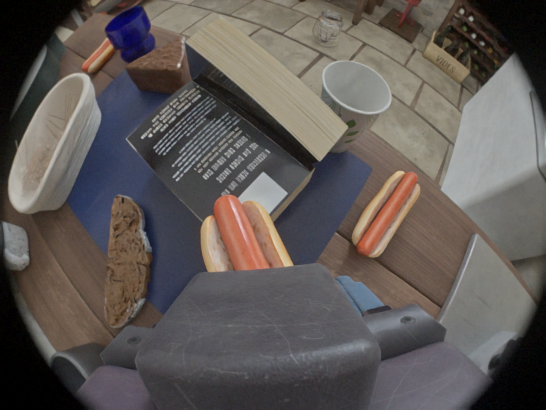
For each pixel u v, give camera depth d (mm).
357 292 96
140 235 280
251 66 205
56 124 315
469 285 278
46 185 237
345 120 251
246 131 238
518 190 578
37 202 230
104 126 340
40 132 282
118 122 342
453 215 322
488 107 974
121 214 289
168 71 294
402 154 1310
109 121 342
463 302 272
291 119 216
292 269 53
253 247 138
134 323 268
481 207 808
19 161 246
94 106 307
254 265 131
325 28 1339
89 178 316
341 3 1703
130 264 274
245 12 1600
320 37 1437
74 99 321
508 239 779
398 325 57
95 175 318
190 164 225
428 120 1386
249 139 236
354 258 303
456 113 1431
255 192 221
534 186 498
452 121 1405
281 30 1535
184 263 293
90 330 257
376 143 345
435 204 325
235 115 243
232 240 140
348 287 102
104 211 304
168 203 311
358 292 96
